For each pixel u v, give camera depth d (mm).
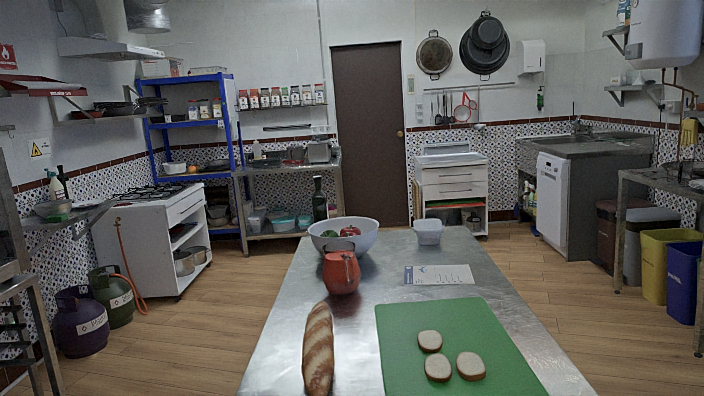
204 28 4394
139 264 3352
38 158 2848
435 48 4330
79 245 3193
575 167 3452
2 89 2403
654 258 2793
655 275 2807
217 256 4414
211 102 4551
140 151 4154
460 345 998
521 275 3440
